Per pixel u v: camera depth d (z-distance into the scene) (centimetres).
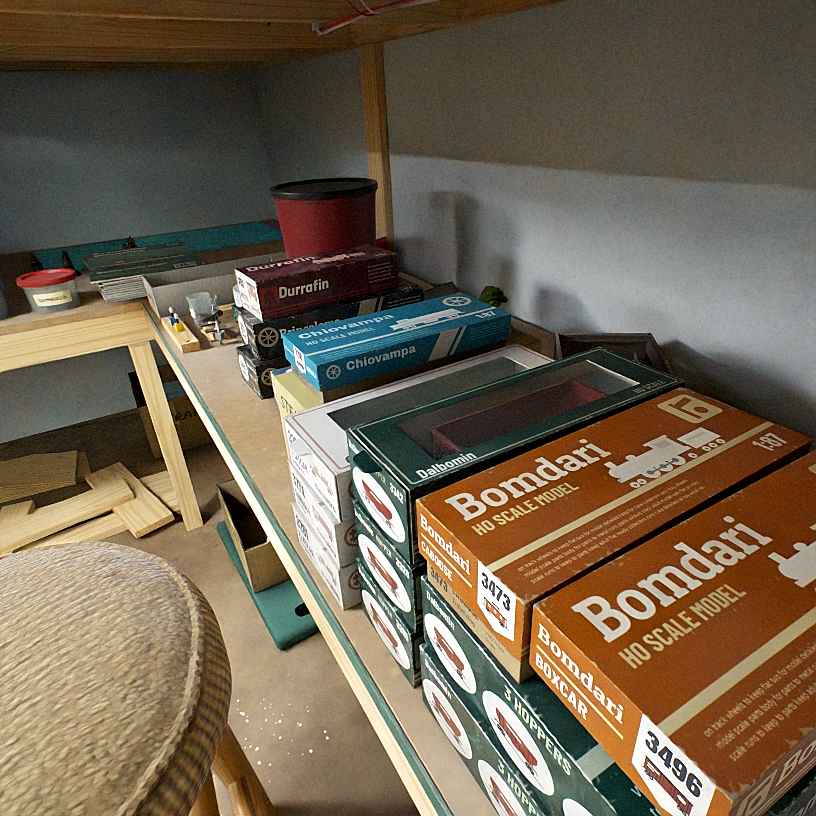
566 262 81.1
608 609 20.8
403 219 116.9
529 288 89.5
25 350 102.8
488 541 24.2
